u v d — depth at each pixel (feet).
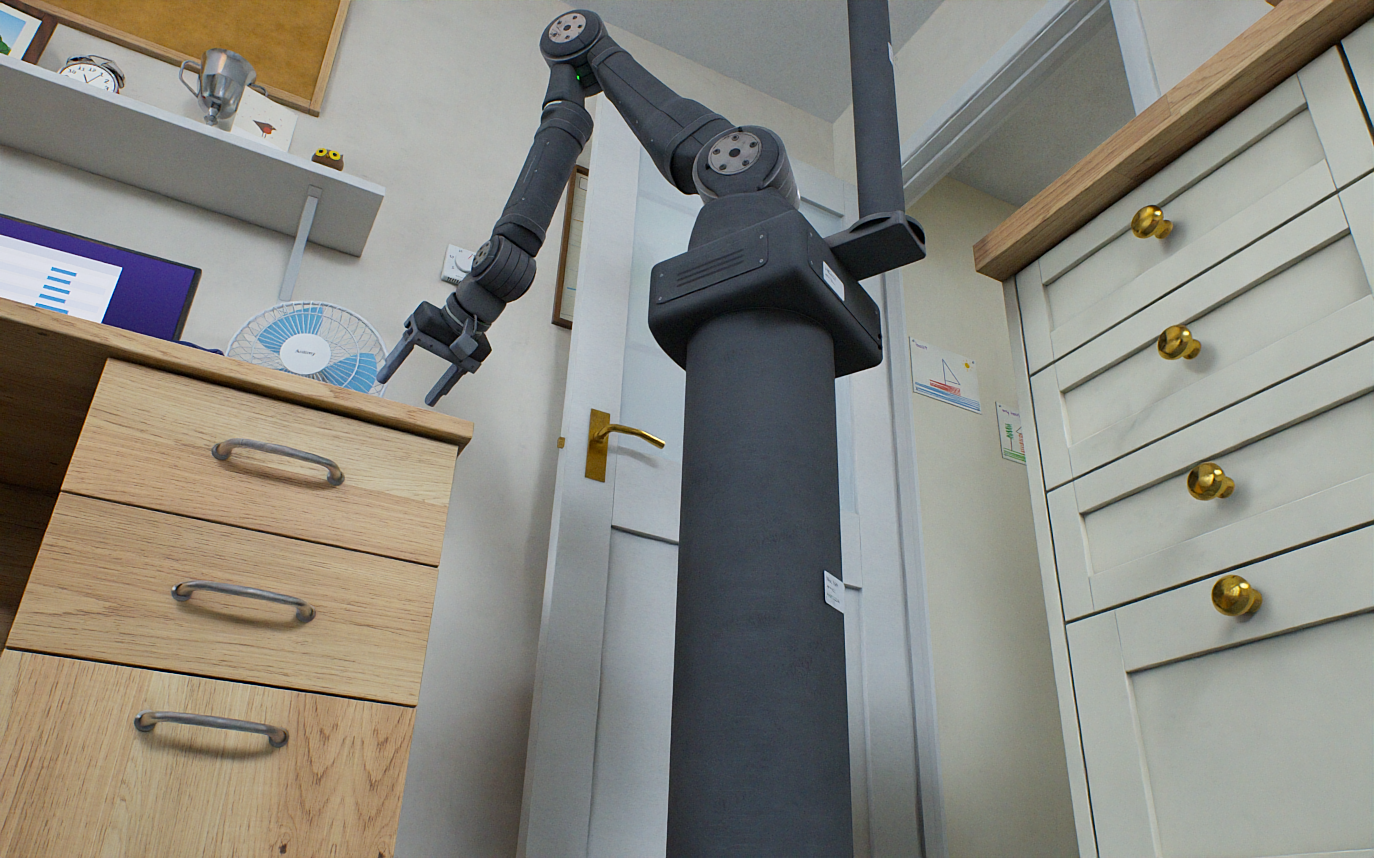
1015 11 7.668
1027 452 3.613
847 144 9.546
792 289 3.485
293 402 3.966
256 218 6.480
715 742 2.920
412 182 7.269
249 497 3.722
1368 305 2.631
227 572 3.582
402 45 7.737
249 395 3.876
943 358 9.275
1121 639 3.057
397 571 3.875
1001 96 7.797
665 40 9.104
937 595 8.075
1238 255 3.026
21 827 3.018
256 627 3.554
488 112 7.877
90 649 3.287
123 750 3.219
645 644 5.999
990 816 7.441
